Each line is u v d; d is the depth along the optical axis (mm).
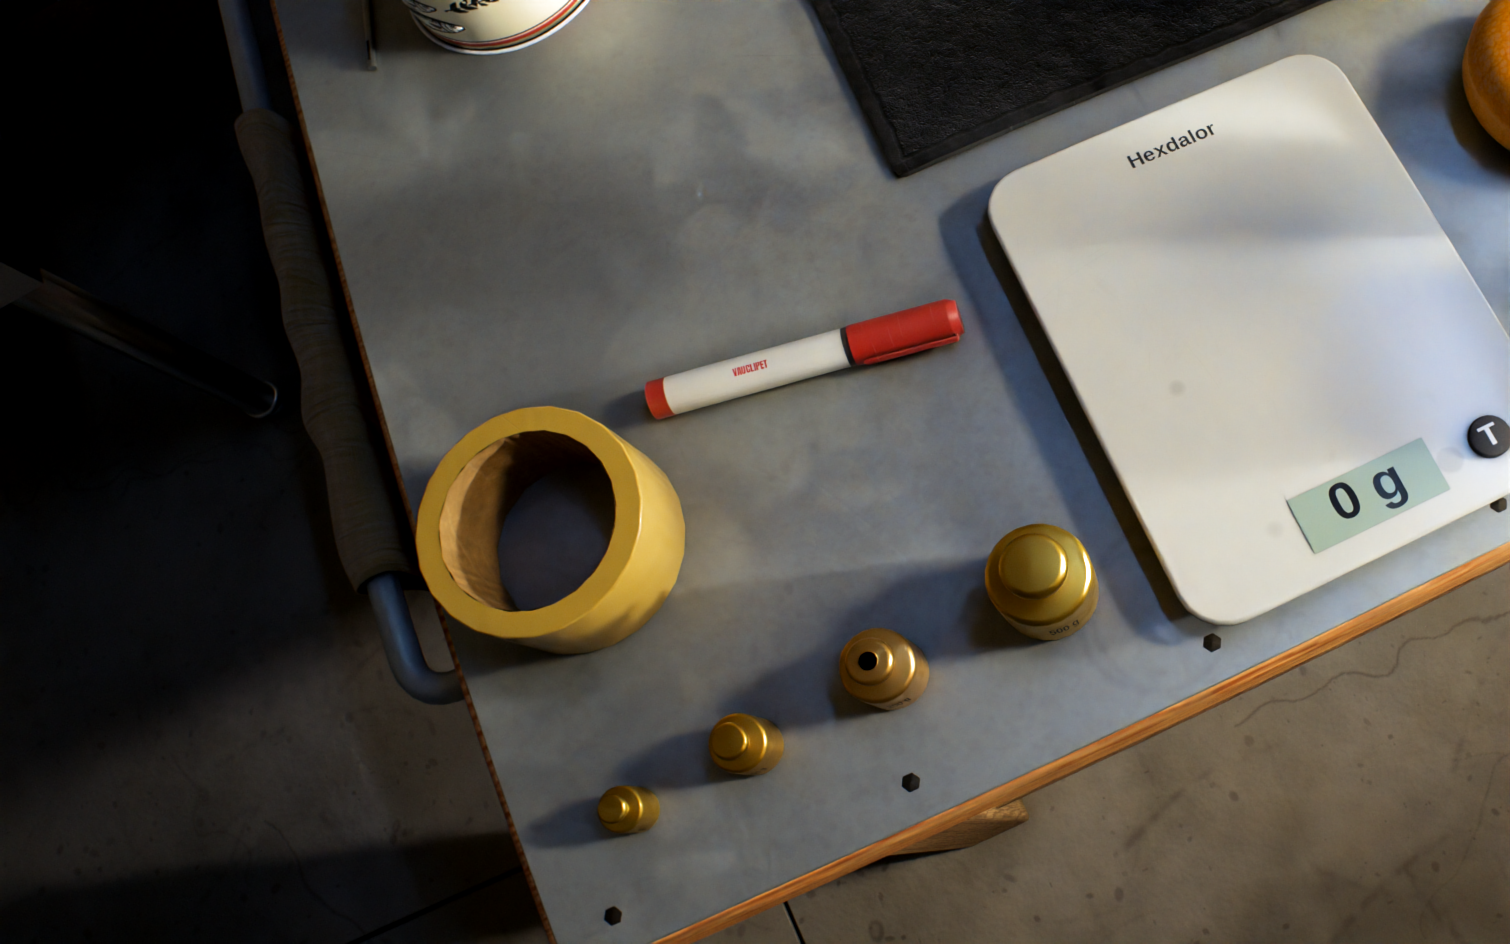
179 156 1560
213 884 1289
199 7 1630
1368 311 553
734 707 523
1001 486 550
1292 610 533
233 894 1286
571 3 621
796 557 542
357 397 646
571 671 528
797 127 603
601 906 499
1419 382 543
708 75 613
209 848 1301
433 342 573
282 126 694
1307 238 563
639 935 495
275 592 1387
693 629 533
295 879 1292
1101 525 545
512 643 531
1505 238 582
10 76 1605
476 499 522
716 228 588
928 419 559
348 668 1360
